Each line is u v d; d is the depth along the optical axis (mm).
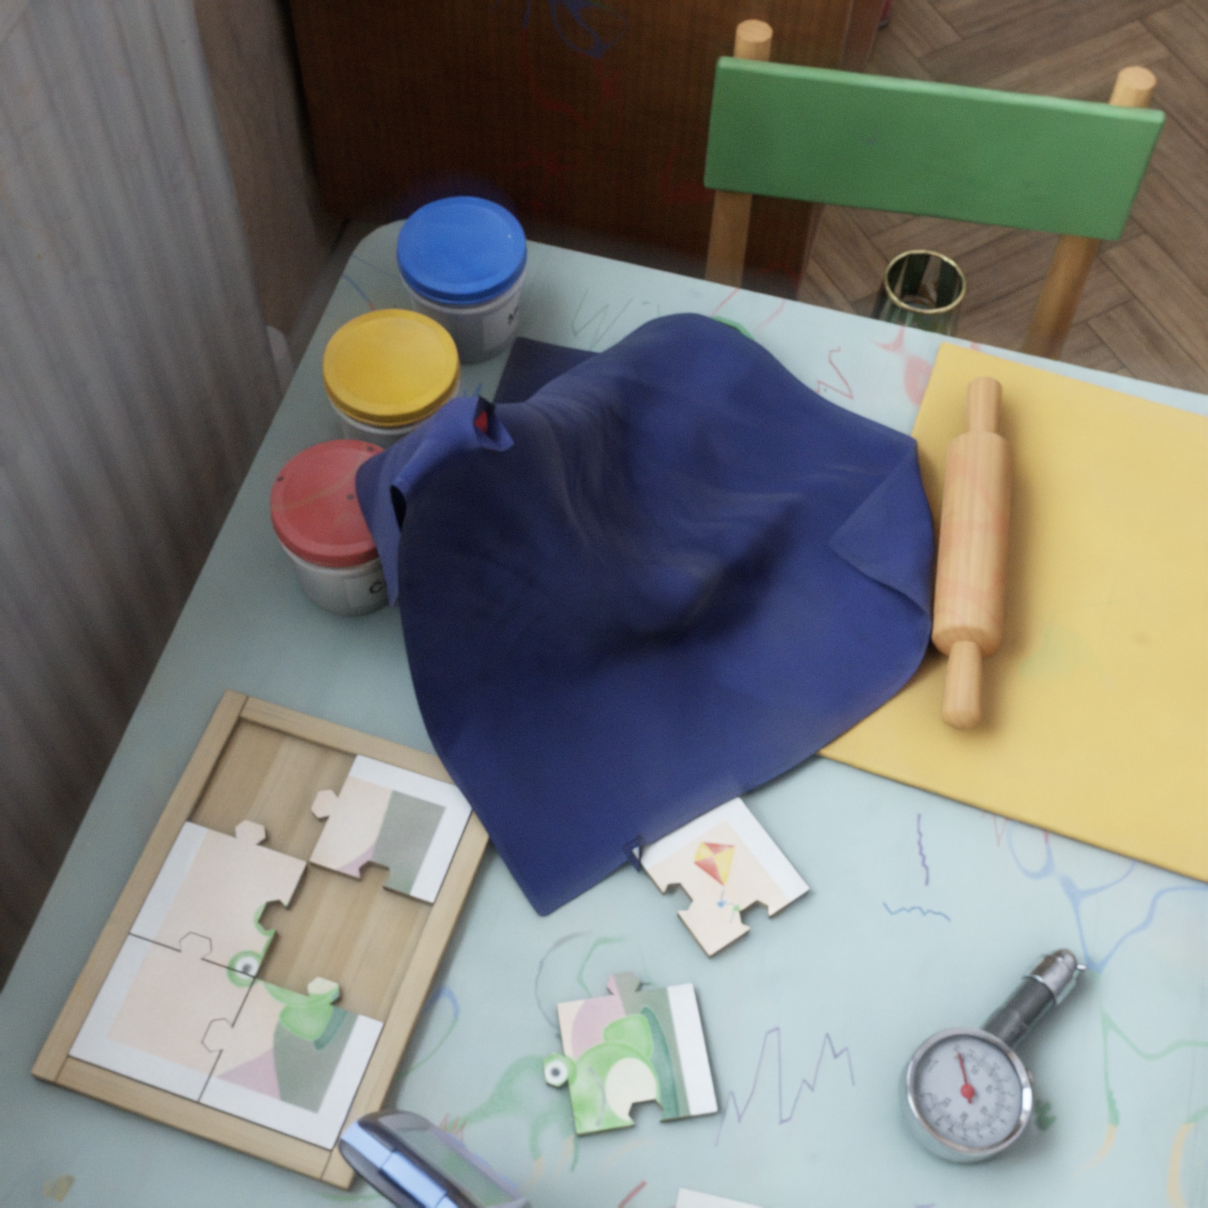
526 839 792
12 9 709
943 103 1017
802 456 910
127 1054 732
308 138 1373
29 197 763
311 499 814
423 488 688
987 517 847
